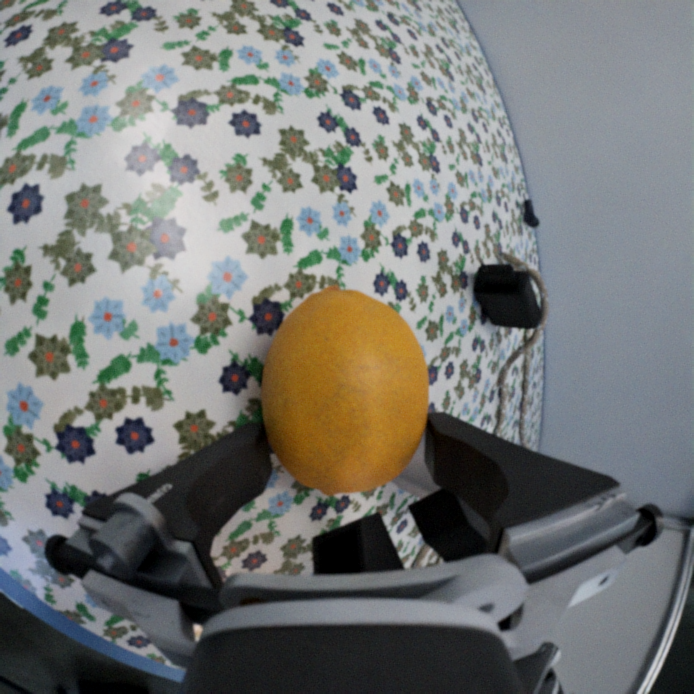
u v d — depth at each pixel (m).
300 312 0.117
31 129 0.051
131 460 0.104
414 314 0.222
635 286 0.350
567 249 0.420
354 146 0.167
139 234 0.099
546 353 0.548
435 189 0.228
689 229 0.231
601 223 0.351
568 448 0.599
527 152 0.380
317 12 0.126
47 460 0.076
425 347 0.237
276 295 0.147
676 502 0.372
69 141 0.067
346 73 0.153
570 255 0.421
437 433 0.114
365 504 0.212
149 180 0.097
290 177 0.142
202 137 0.108
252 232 0.134
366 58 0.162
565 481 0.067
